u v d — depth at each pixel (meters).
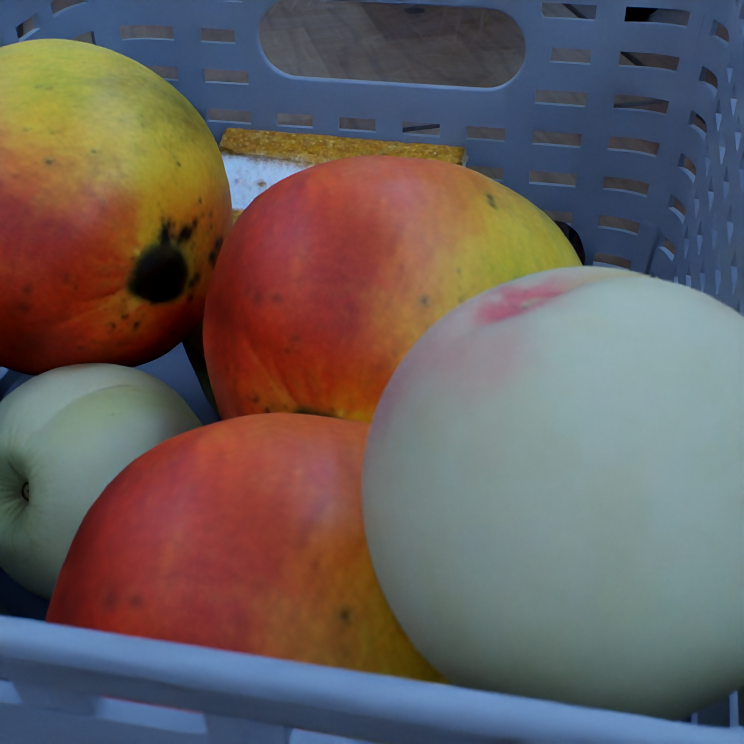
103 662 0.162
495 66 0.846
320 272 0.312
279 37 0.905
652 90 0.527
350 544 0.225
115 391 0.373
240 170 0.556
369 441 0.207
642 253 0.555
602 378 0.173
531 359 0.178
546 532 0.169
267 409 0.325
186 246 0.387
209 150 0.403
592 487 0.168
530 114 0.546
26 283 0.361
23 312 0.366
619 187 0.679
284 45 0.890
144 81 0.395
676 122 0.525
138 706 0.184
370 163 0.338
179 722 0.182
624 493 0.167
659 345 0.176
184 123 0.395
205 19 0.556
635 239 0.559
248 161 0.557
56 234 0.358
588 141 0.546
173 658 0.160
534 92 0.540
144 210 0.370
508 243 0.331
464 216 0.327
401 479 0.188
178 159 0.383
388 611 0.222
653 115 0.532
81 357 0.385
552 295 0.199
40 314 0.367
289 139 0.559
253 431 0.248
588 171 0.553
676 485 0.168
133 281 0.376
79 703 0.182
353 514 0.231
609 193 0.556
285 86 0.564
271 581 0.219
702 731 0.149
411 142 0.565
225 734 0.178
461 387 0.182
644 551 0.167
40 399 0.369
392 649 0.219
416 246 0.314
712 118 0.487
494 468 0.173
